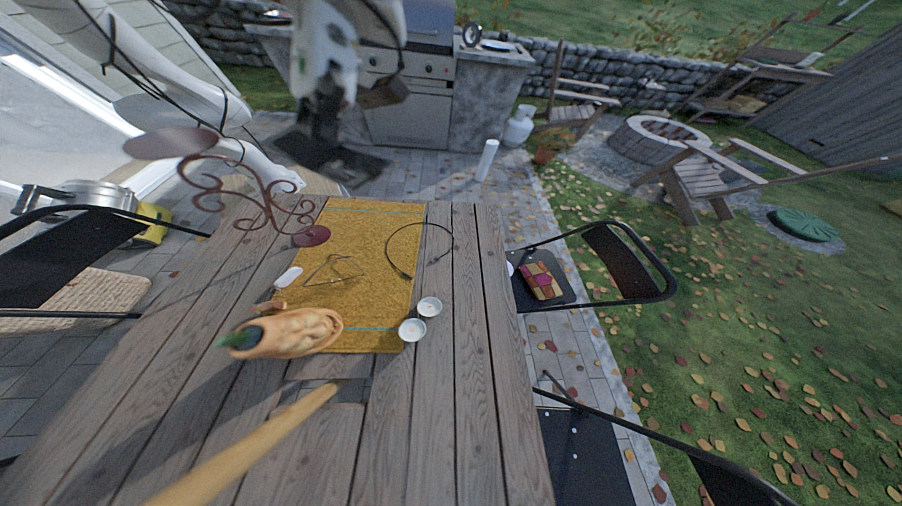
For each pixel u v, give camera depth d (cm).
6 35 91.8
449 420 35.2
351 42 21.1
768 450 91.0
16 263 44.9
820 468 89.1
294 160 24.9
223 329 39.9
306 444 31.9
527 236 151.8
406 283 48.8
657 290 55.1
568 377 100.0
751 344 119.5
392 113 167.3
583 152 237.3
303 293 45.1
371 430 33.5
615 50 290.0
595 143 254.1
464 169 194.2
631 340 113.9
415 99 156.3
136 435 30.7
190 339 38.4
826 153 285.6
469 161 203.0
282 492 28.9
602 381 100.4
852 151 267.8
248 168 31.8
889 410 105.7
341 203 61.9
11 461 41.0
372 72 139.0
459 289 49.7
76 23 31.3
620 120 307.3
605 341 111.7
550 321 115.6
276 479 29.5
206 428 31.8
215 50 272.3
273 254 50.3
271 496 28.6
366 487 29.9
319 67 20.3
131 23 127.9
